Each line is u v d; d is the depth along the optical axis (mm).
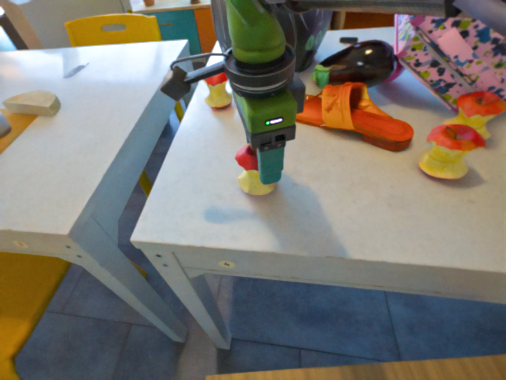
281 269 384
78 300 1080
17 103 635
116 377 889
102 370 907
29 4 1070
